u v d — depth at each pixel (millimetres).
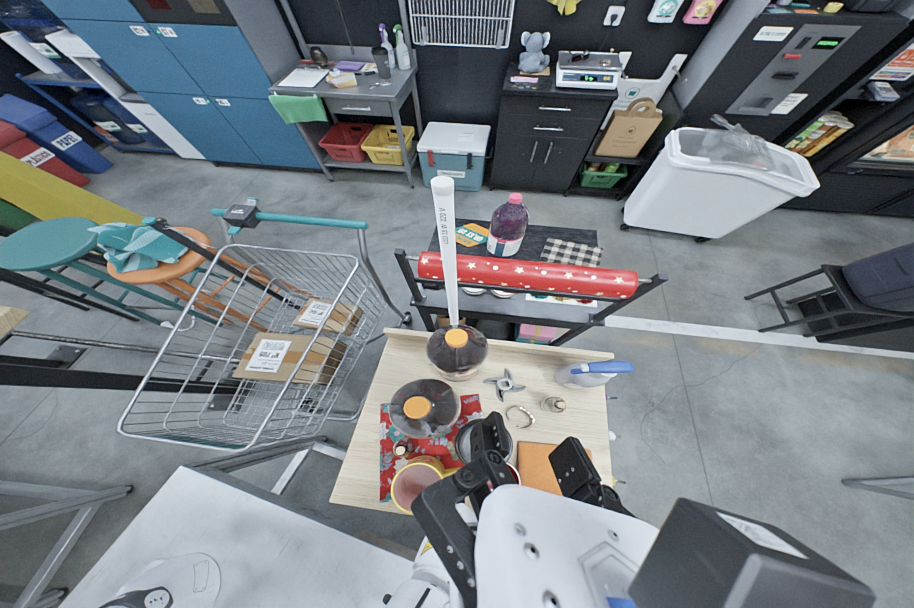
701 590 75
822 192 1994
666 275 591
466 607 112
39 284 1299
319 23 1716
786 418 1379
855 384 1469
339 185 2359
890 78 1460
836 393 1444
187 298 1314
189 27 1488
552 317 886
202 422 1367
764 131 1670
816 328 1610
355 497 553
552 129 1716
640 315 1690
